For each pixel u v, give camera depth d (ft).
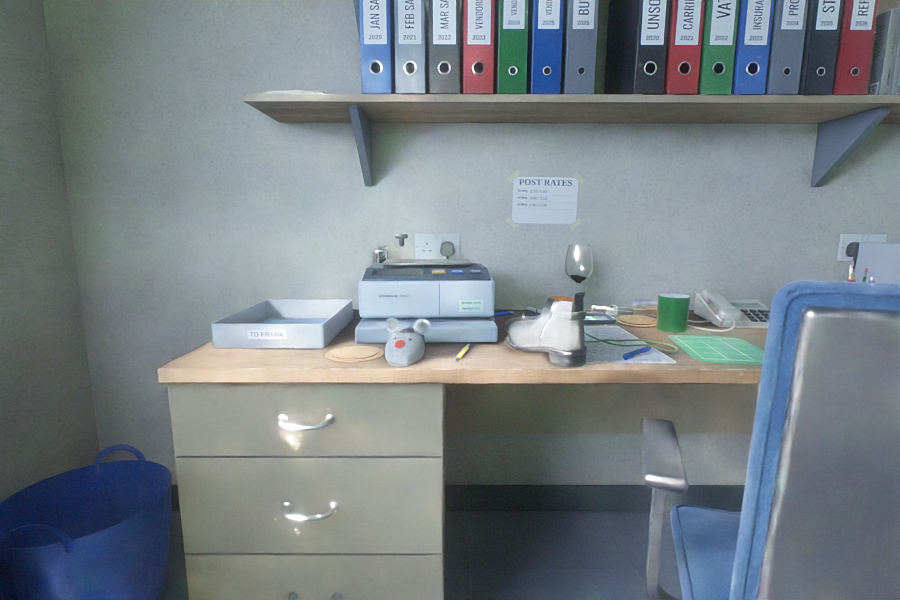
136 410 5.465
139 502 4.763
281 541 3.427
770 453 1.635
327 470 3.337
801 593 1.620
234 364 3.229
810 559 1.583
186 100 4.913
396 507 3.384
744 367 3.184
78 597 3.676
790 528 1.581
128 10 4.772
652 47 3.994
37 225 4.703
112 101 4.913
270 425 3.281
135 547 3.915
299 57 4.846
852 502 1.499
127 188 5.057
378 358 3.377
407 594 3.499
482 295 3.889
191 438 3.296
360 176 5.040
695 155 5.009
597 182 5.053
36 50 4.688
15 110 4.462
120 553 3.806
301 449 3.311
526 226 5.128
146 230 5.130
